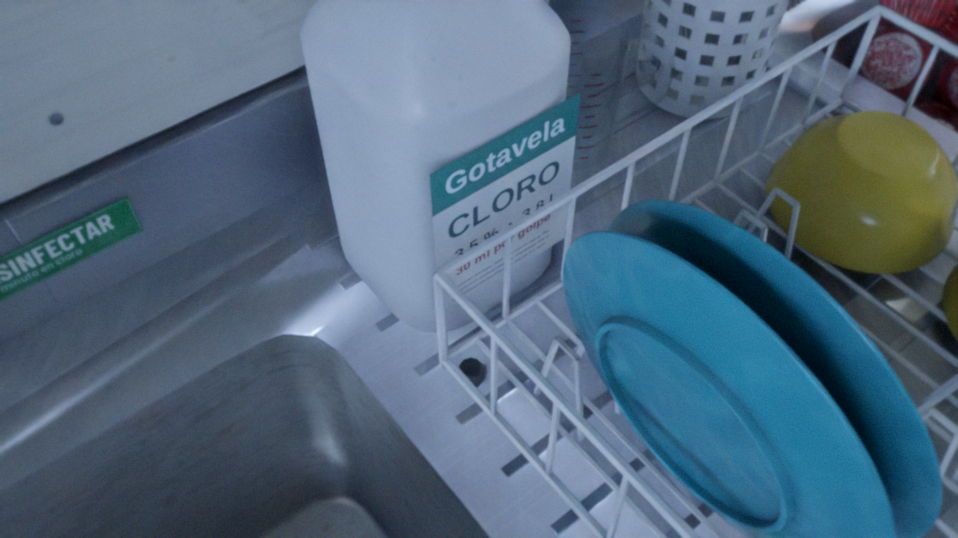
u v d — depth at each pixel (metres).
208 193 0.612
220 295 0.604
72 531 0.577
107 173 0.538
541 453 0.526
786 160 0.615
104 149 0.536
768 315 0.355
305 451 0.697
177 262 0.622
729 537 0.493
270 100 0.582
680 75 0.748
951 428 0.433
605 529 0.497
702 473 0.429
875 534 0.337
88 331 0.585
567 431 0.534
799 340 0.348
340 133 0.491
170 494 0.621
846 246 0.579
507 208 0.517
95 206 0.558
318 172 0.669
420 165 0.455
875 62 0.836
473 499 0.508
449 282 0.473
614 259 0.381
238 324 0.588
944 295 0.569
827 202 0.576
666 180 0.671
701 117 0.558
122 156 0.547
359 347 0.576
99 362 0.569
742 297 0.362
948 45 0.603
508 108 0.457
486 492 0.511
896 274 0.612
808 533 0.372
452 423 0.540
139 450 0.571
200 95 0.556
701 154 0.689
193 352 0.574
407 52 0.427
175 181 0.587
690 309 0.346
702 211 0.365
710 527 0.475
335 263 0.621
